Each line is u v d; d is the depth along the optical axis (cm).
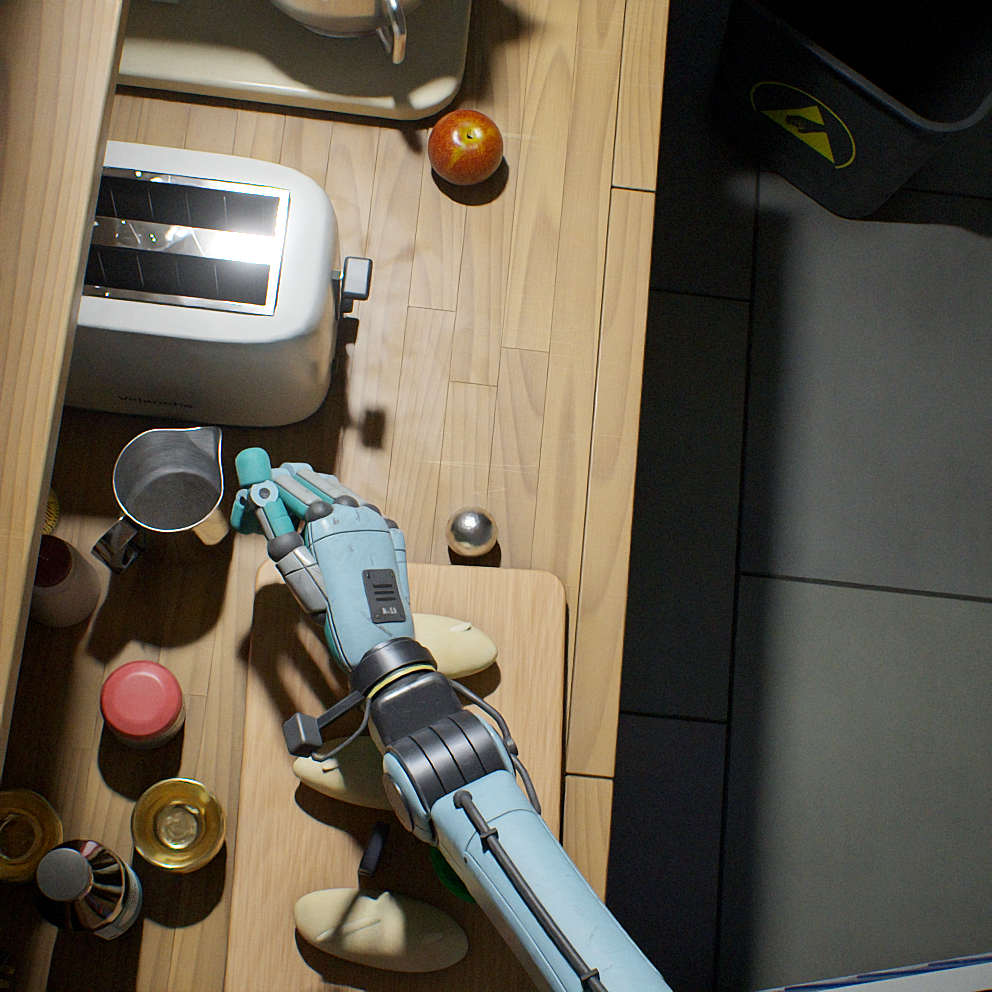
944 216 271.3
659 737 245.4
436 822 126.6
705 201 267.9
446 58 164.5
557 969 115.7
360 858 145.6
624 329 162.8
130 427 155.7
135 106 163.9
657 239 265.5
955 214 271.6
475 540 152.0
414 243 163.0
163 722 143.3
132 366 143.5
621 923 238.2
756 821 243.7
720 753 245.7
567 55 169.7
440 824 126.1
